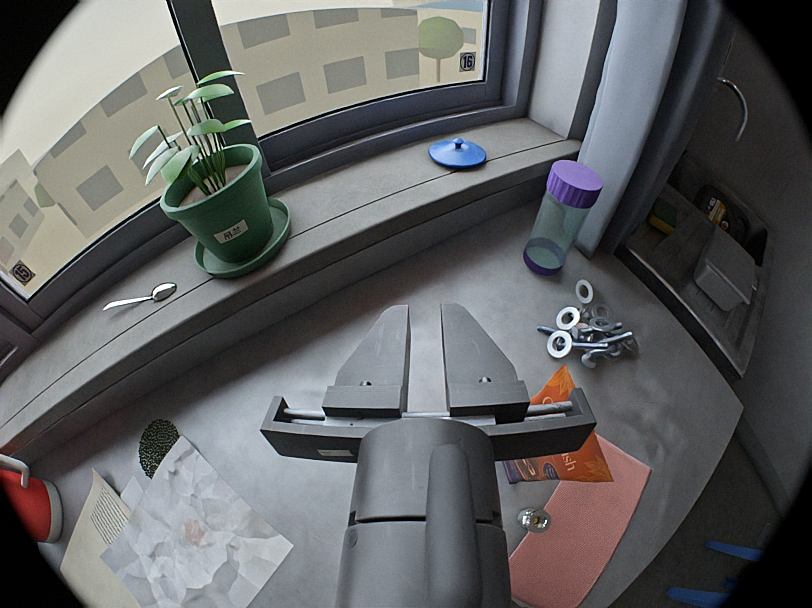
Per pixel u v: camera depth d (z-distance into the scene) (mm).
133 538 227
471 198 405
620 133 290
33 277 231
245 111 300
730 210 586
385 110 438
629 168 307
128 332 282
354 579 60
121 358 262
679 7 124
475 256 471
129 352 266
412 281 449
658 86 209
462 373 137
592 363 331
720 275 355
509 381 122
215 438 324
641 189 335
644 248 478
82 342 276
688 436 274
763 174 491
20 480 166
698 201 683
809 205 351
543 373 355
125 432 319
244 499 282
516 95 483
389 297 435
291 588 222
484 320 405
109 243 297
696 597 404
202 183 253
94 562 185
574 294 419
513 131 488
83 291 298
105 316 300
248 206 278
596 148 341
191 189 294
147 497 265
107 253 303
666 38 162
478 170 408
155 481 276
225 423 336
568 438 110
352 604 54
